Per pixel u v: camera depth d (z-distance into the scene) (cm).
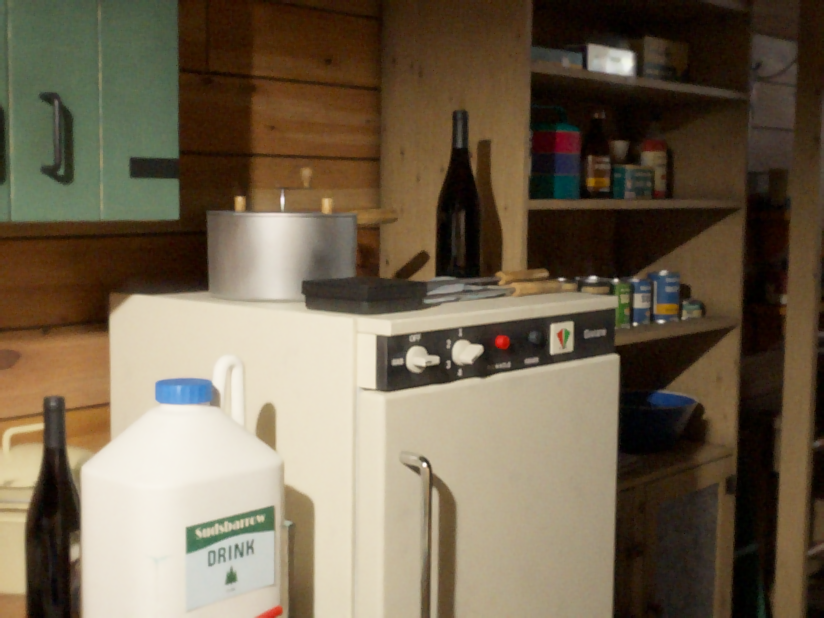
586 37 298.8
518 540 183.4
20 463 171.6
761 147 377.0
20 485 169.4
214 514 143.5
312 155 234.8
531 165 246.5
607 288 261.8
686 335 304.6
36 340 192.9
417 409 163.8
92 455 179.7
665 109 304.3
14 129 151.8
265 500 149.5
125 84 163.5
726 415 298.9
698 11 286.4
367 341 161.1
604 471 200.2
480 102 231.1
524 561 185.0
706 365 301.5
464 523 173.2
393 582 162.6
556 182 254.1
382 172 248.4
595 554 200.0
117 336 194.9
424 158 241.0
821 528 420.6
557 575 192.0
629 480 262.4
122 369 194.6
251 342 174.2
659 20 302.3
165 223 210.1
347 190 242.8
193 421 145.6
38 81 153.8
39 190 155.0
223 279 184.3
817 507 421.0
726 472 296.2
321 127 236.0
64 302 196.1
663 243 307.1
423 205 241.9
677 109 302.2
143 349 190.7
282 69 227.6
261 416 173.8
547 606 190.5
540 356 185.1
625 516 262.1
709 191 298.0
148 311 189.2
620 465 268.4
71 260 196.5
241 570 147.3
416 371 162.6
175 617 140.8
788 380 305.7
